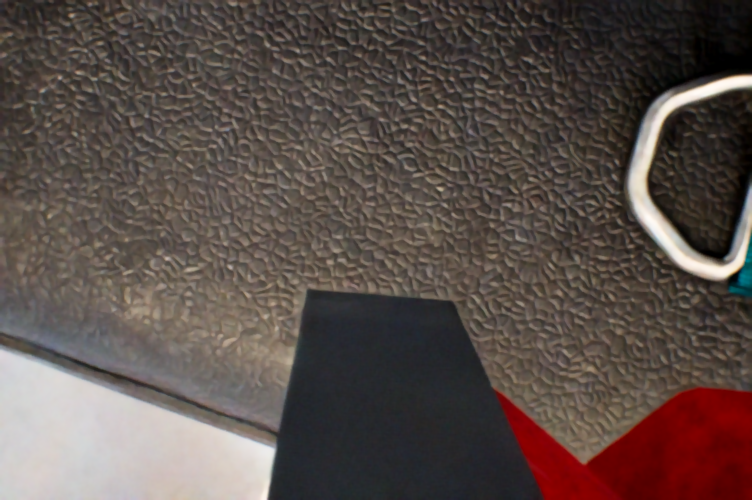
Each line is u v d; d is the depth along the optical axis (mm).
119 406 911
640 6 328
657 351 330
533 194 331
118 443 912
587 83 329
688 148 328
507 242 332
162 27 335
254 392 340
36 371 914
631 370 331
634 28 328
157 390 350
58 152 338
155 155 337
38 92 338
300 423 105
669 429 137
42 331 346
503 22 330
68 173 339
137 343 341
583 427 333
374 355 114
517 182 331
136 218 338
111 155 338
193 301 338
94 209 339
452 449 105
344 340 115
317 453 102
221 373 340
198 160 336
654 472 135
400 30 332
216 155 336
